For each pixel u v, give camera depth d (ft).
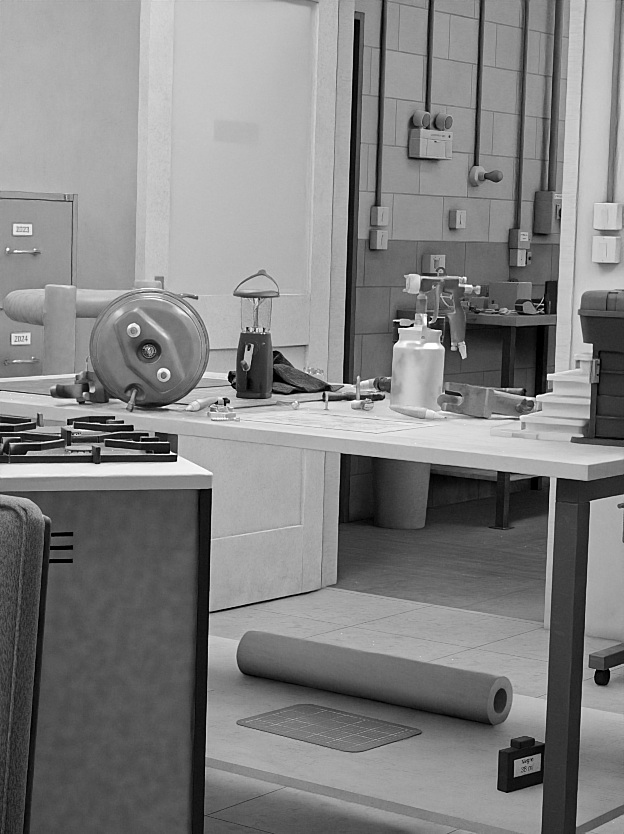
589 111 19.188
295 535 21.113
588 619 19.551
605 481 9.656
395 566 23.303
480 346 29.167
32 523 5.802
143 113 18.760
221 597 20.213
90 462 8.734
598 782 10.826
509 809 10.266
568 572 9.498
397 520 26.200
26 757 5.858
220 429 10.642
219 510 20.138
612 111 18.973
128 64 22.299
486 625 19.934
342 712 12.196
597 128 19.147
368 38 26.144
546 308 27.096
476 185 28.563
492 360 29.487
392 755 11.257
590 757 11.342
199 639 8.612
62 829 8.548
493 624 19.996
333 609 20.537
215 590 20.127
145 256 18.864
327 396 11.646
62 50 21.410
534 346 30.494
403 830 13.016
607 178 19.115
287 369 12.819
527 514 27.993
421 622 19.989
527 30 29.334
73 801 8.550
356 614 20.306
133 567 8.523
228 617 19.952
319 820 13.181
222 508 20.173
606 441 10.140
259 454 20.577
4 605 5.814
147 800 8.655
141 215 18.857
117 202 22.342
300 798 13.678
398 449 9.939
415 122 27.097
